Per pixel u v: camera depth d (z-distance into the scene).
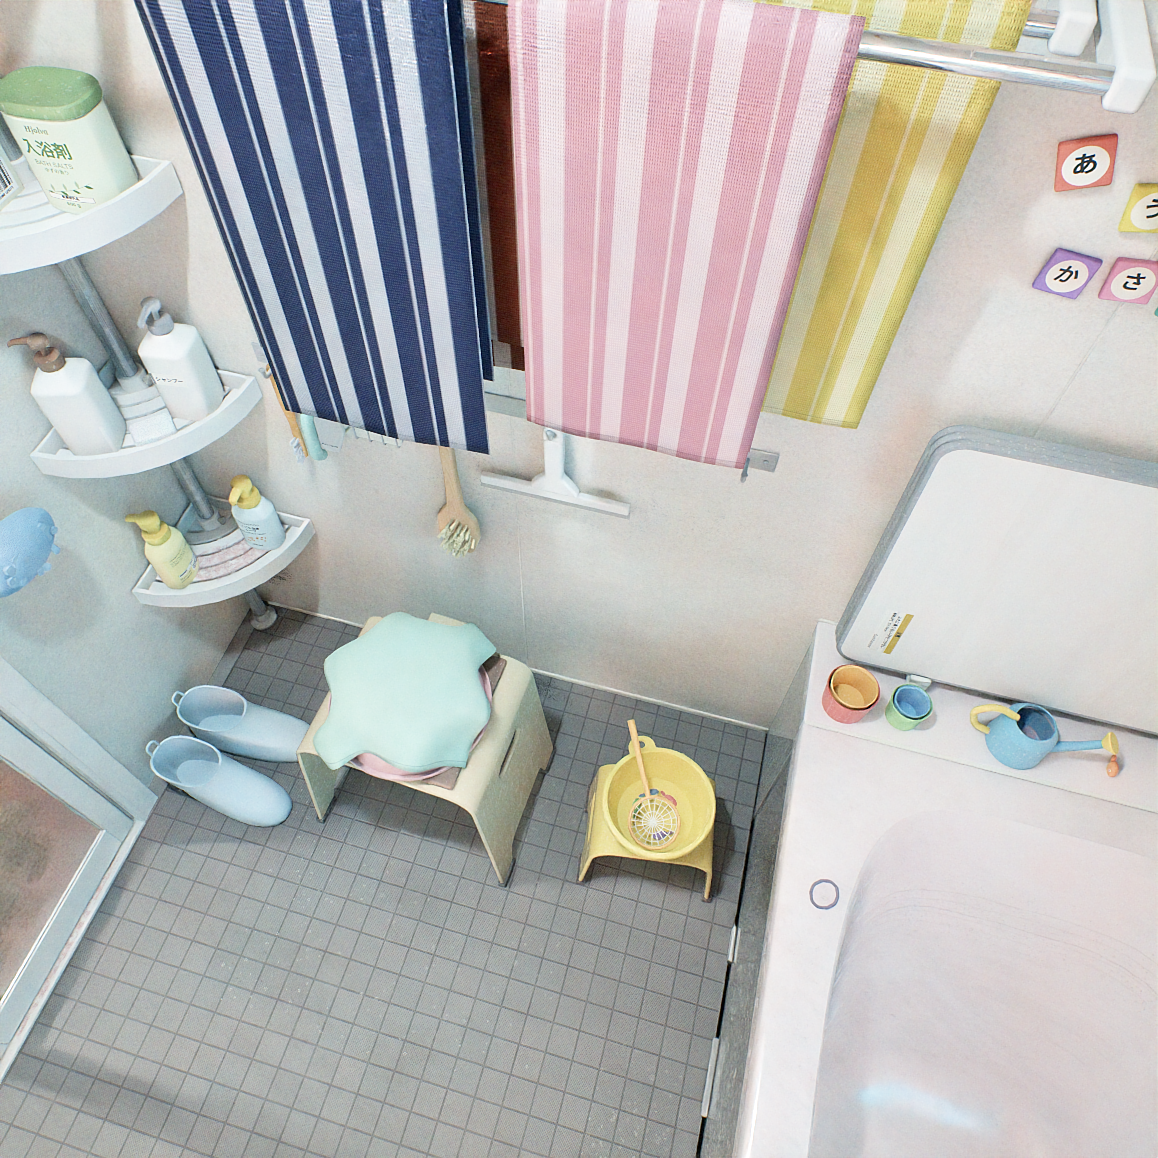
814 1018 1.139
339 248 0.892
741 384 0.898
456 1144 1.441
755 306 0.817
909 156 0.740
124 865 1.672
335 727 1.317
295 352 1.045
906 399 1.054
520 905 1.650
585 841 1.661
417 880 1.670
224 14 0.724
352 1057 1.506
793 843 1.263
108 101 1.015
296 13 0.707
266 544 1.622
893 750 1.345
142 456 1.269
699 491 1.292
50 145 0.966
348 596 1.873
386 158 0.794
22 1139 1.430
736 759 1.820
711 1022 1.549
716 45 0.642
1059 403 1.000
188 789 1.664
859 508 1.229
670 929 1.633
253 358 1.319
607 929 1.630
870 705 1.357
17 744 1.343
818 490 1.222
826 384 0.959
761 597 1.467
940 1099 1.506
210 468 1.605
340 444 1.363
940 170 0.743
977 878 1.341
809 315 0.894
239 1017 1.535
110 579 1.496
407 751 1.295
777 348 0.938
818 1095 1.495
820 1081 1.496
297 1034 1.523
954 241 0.879
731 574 1.438
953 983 1.435
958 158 0.732
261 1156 1.425
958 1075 1.499
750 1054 1.155
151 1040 1.512
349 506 1.582
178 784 1.647
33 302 1.202
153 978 1.566
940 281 0.918
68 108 0.934
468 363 0.983
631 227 0.784
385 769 1.358
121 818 1.659
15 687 1.293
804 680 1.505
